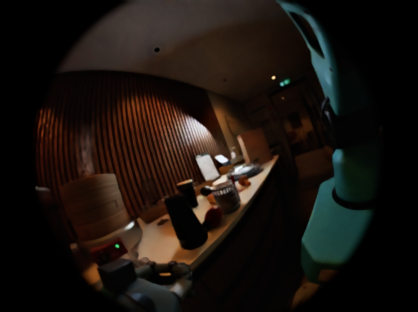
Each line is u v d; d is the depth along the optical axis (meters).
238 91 2.068
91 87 0.551
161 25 0.505
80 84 0.470
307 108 3.383
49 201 0.140
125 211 0.358
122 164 0.671
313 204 1.142
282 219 0.849
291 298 0.245
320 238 0.106
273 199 0.753
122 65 0.709
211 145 1.407
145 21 0.412
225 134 1.718
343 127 0.115
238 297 0.257
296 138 4.173
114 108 0.696
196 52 0.927
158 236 0.356
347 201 0.117
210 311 0.164
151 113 0.937
